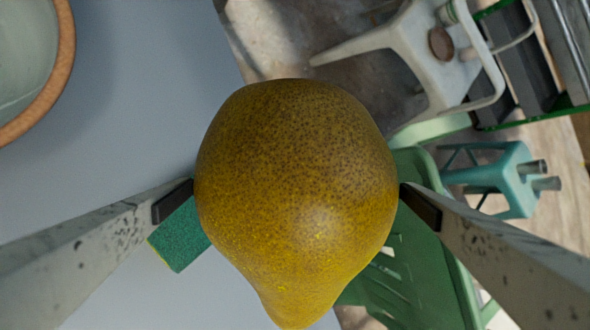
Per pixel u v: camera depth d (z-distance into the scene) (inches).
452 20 47.65
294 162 3.48
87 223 2.61
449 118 32.49
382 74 66.77
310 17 58.69
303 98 3.82
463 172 58.02
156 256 12.57
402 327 29.73
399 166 23.04
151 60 13.53
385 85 66.76
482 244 2.66
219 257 13.84
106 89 12.49
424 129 29.74
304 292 4.13
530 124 99.49
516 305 2.24
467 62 52.03
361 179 3.65
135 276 12.10
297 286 4.00
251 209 3.57
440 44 48.29
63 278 2.19
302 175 3.44
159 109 13.42
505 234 2.54
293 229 3.48
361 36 49.35
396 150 23.06
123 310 11.75
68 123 11.69
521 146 56.70
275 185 3.46
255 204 3.54
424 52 46.07
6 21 10.16
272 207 3.47
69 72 8.51
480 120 78.53
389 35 45.61
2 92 10.50
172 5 14.35
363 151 3.80
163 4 14.14
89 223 2.61
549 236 95.40
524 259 2.17
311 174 3.45
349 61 62.29
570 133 115.21
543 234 93.61
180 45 14.28
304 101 3.79
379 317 33.00
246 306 14.15
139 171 12.69
